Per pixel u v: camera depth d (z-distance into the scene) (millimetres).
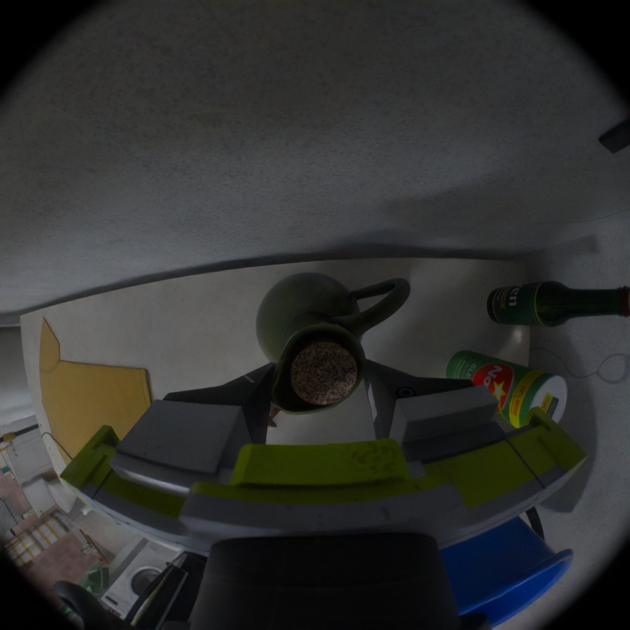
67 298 421
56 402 385
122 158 79
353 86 62
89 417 367
